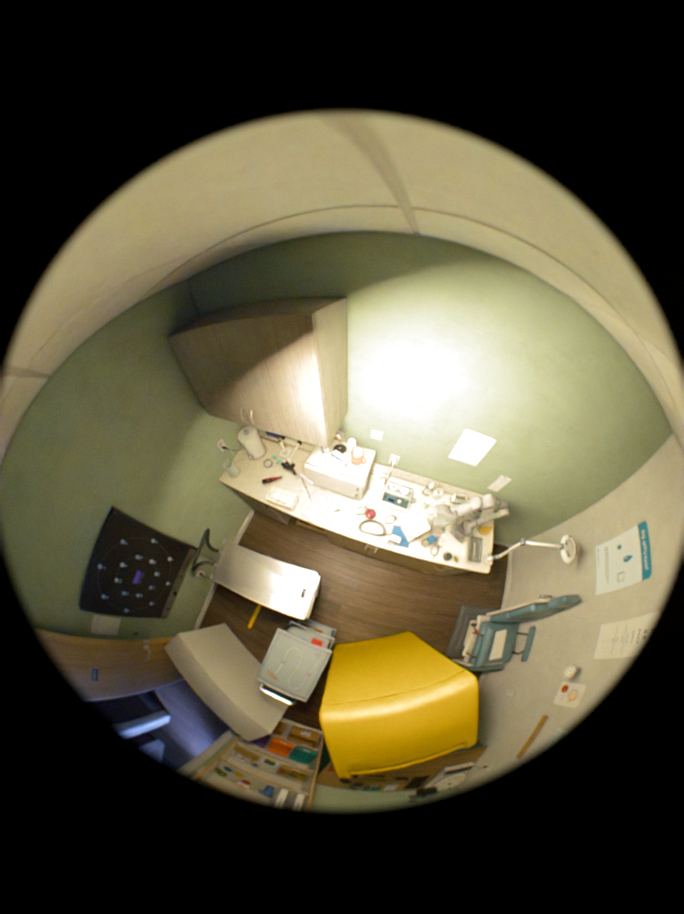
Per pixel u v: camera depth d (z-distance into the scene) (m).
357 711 0.421
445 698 0.393
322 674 1.264
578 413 0.511
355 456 1.331
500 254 0.248
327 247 0.478
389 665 0.877
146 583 0.834
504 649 0.865
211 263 0.503
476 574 1.796
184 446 1.178
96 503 0.526
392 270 0.503
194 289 0.706
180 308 0.722
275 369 0.722
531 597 1.123
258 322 0.555
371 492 1.512
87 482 0.464
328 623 1.624
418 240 0.367
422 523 1.174
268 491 1.531
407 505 1.376
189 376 0.949
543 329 0.390
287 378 0.744
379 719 0.365
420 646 1.073
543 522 1.265
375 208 0.174
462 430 0.989
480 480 1.238
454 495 1.391
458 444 1.078
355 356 0.893
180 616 1.186
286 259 0.547
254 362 0.722
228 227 0.170
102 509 0.568
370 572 1.939
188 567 1.304
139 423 0.774
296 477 1.601
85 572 0.357
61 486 0.283
